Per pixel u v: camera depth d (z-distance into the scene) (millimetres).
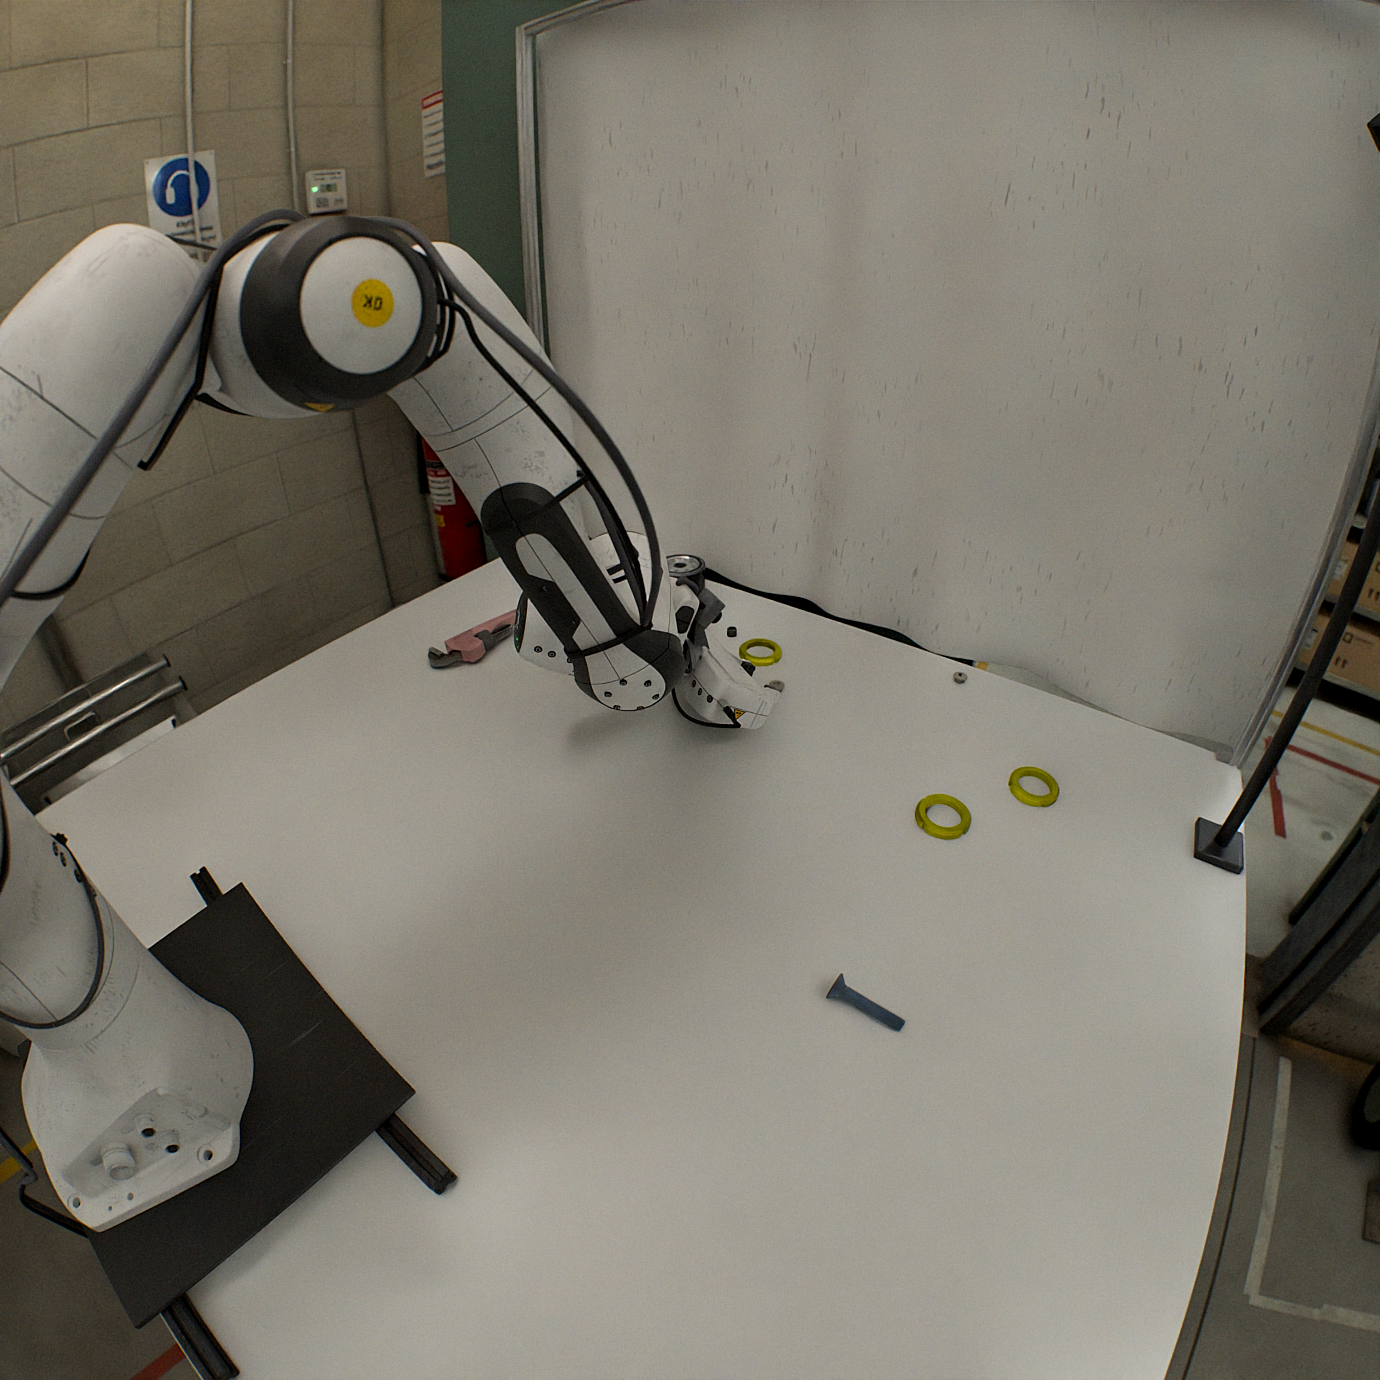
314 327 254
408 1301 277
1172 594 692
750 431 957
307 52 1214
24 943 211
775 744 762
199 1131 313
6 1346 387
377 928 533
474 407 410
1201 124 444
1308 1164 830
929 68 580
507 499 445
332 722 781
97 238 201
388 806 664
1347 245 413
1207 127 442
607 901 575
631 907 570
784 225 779
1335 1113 905
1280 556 605
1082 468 723
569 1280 305
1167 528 668
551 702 827
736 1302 296
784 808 676
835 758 741
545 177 952
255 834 613
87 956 257
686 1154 385
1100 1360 225
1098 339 643
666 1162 380
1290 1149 878
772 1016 480
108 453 168
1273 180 425
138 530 1390
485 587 1094
